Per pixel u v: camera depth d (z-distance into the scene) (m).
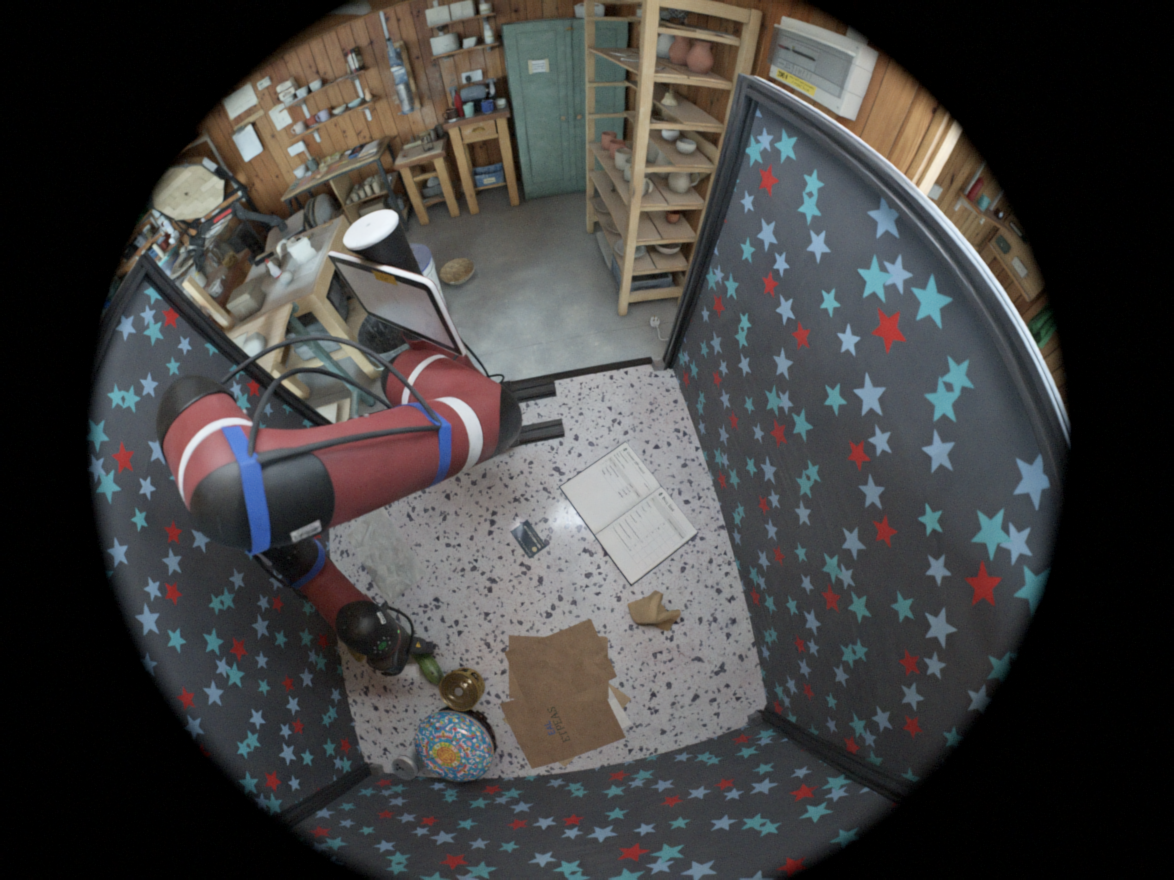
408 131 2.028
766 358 0.560
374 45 1.228
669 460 0.932
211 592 0.399
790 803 0.305
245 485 0.184
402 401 0.553
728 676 0.710
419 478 0.361
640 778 0.544
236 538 0.186
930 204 0.177
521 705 0.697
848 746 0.349
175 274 1.454
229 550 0.482
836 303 0.366
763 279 0.508
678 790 0.463
